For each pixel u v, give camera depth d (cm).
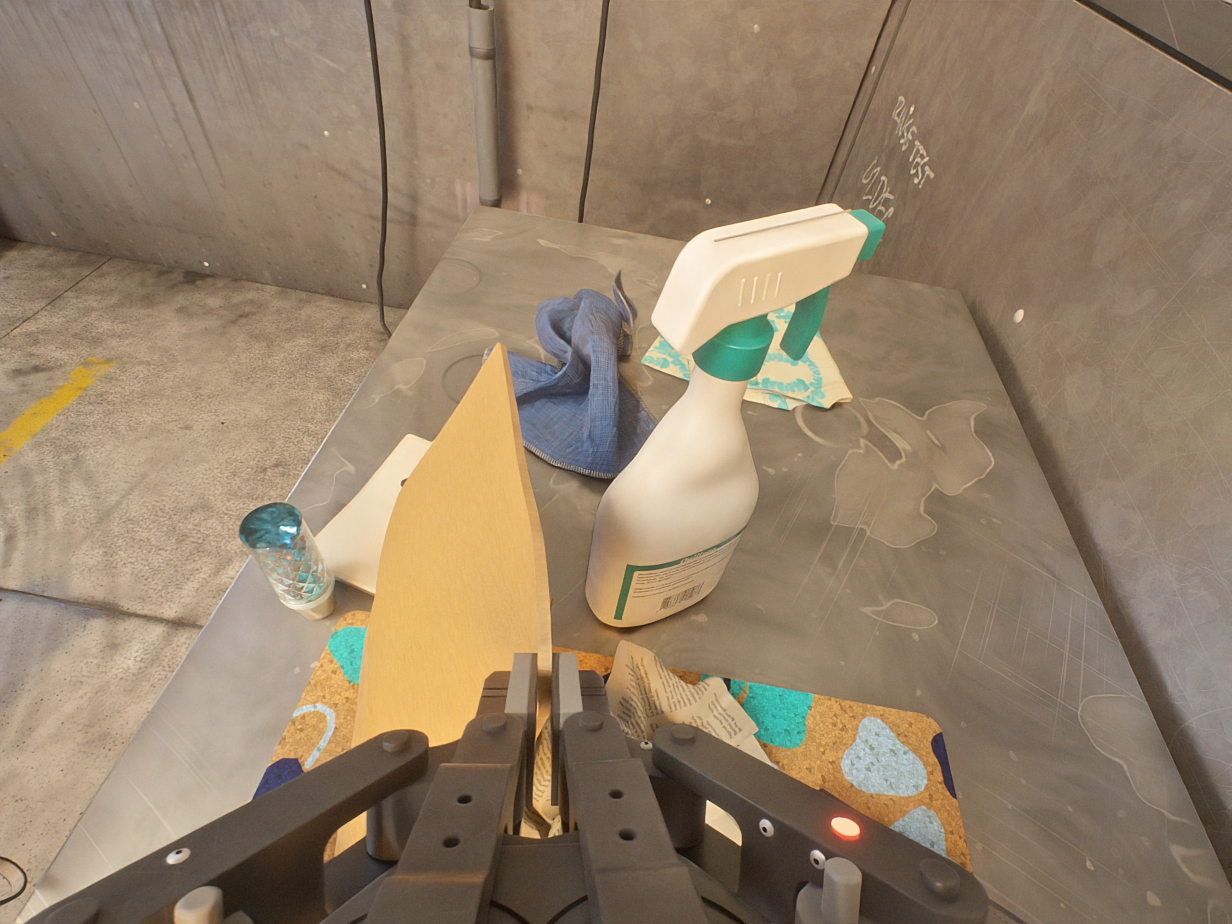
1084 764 37.7
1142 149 51.6
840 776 35.3
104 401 165.0
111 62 157.9
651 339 61.5
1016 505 51.8
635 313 62.4
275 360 183.2
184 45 152.2
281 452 160.3
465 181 168.7
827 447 53.9
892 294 72.9
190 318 191.4
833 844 8.8
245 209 185.5
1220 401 40.8
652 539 31.8
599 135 154.3
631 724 33.7
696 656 39.5
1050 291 60.2
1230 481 39.2
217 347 184.1
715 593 42.8
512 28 139.2
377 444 48.3
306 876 9.0
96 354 176.4
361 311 203.5
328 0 140.3
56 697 115.5
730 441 28.8
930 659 41.2
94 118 170.2
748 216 164.7
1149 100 51.8
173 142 172.3
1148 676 42.5
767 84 140.4
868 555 46.5
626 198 165.8
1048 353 58.9
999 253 70.3
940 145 91.2
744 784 10.2
